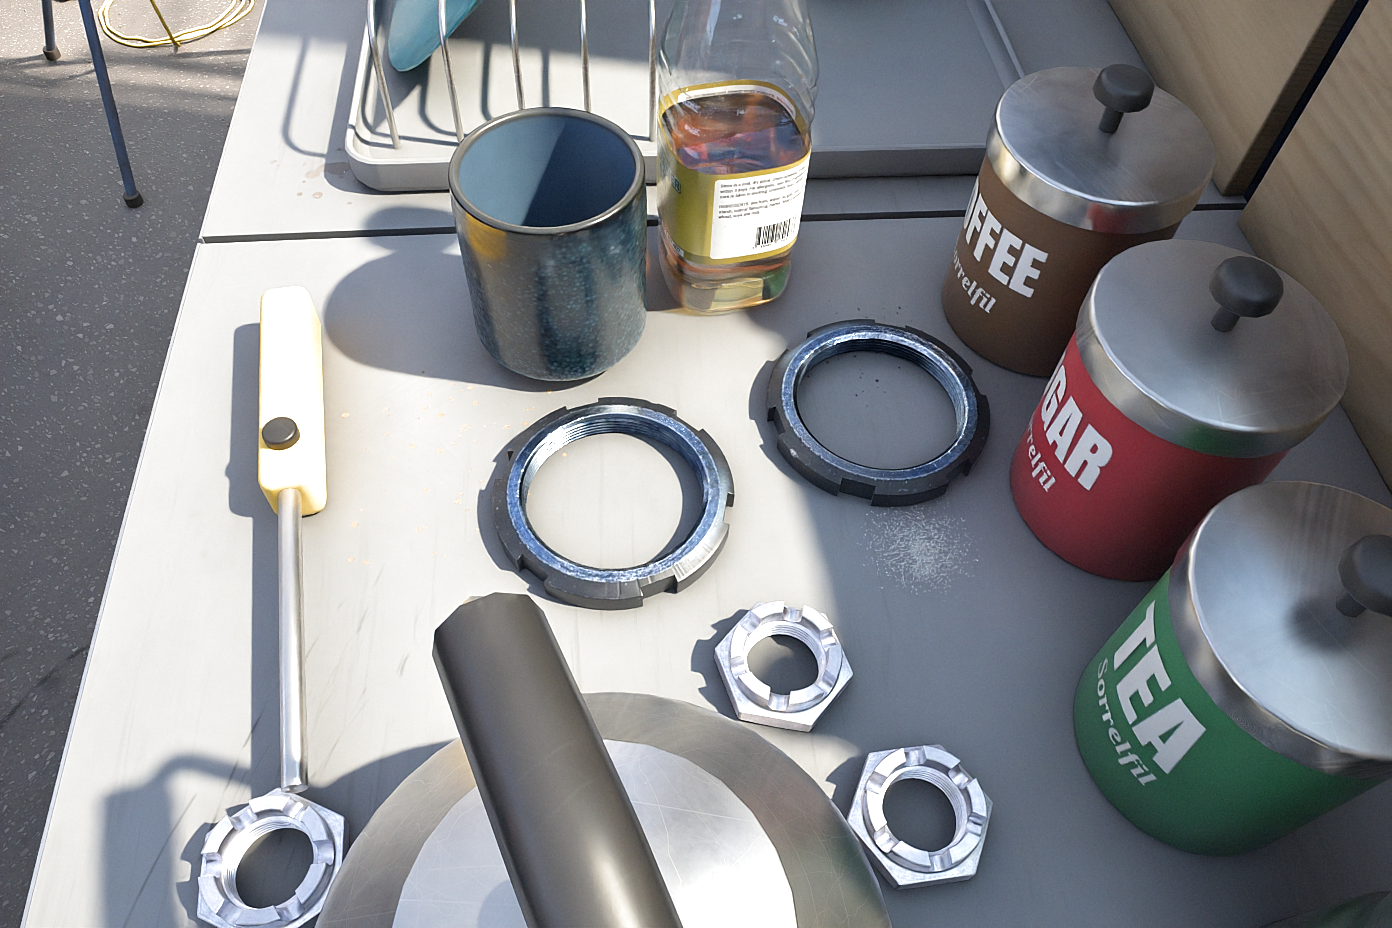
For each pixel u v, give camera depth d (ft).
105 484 4.656
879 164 1.802
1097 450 1.226
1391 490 1.476
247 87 1.916
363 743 1.208
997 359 1.577
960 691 1.278
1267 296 1.086
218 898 1.046
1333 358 1.149
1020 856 1.164
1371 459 1.517
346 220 1.718
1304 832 1.191
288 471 1.308
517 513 1.354
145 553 1.340
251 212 1.720
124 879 1.107
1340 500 1.035
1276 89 1.678
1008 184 1.366
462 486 1.422
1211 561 0.987
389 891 0.811
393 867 0.830
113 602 1.297
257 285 1.624
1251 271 1.103
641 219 1.362
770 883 0.766
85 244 5.534
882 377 1.568
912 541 1.401
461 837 0.773
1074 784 1.215
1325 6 1.549
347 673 1.257
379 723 1.222
